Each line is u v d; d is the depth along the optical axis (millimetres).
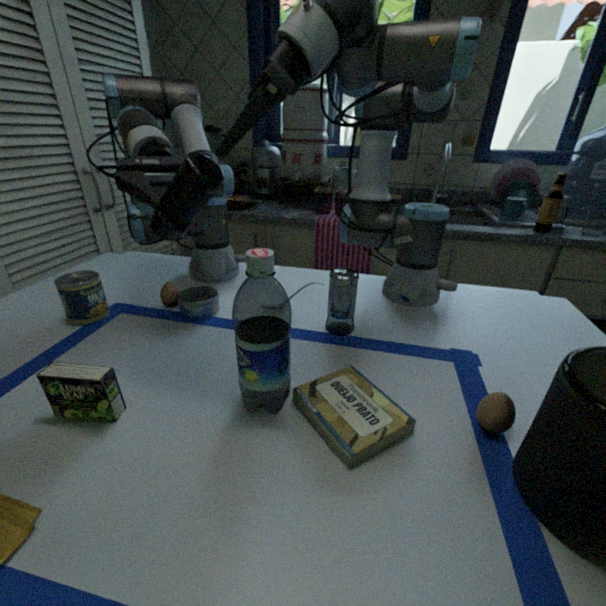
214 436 415
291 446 404
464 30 389
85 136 1071
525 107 3720
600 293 1401
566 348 598
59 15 942
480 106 1680
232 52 1835
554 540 315
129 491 351
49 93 957
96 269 895
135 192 411
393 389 496
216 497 347
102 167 438
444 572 291
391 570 291
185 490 353
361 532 319
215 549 304
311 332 632
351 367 506
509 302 758
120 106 633
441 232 679
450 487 360
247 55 1824
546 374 533
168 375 516
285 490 355
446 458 392
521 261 1419
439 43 399
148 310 698
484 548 308
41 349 571
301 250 1640
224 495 349
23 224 924
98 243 1176
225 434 418
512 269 1442
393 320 678
